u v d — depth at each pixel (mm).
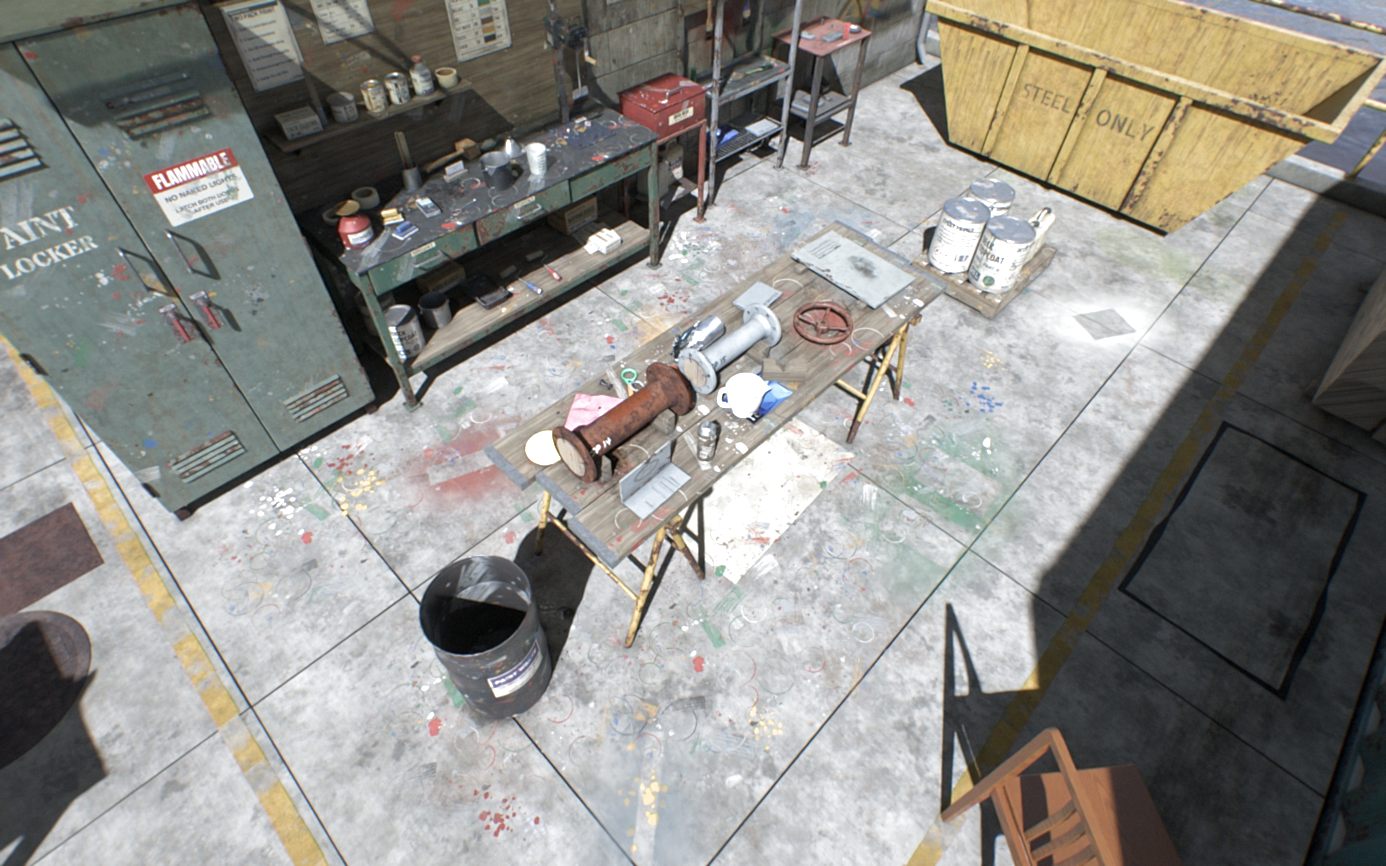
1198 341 4204
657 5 4183
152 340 2640
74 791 2448
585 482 2396
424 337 3685
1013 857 2049
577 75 3985
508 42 3569
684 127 4259
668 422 2540
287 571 3026
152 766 2508
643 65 4353
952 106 5435
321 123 3061
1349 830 2457
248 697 2675
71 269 2339
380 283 3115
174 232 2500
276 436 3250
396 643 2832
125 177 2311
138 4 2105
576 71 3965
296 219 3244
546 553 3122
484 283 3942
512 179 3476
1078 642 2927
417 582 3012
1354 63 4752
